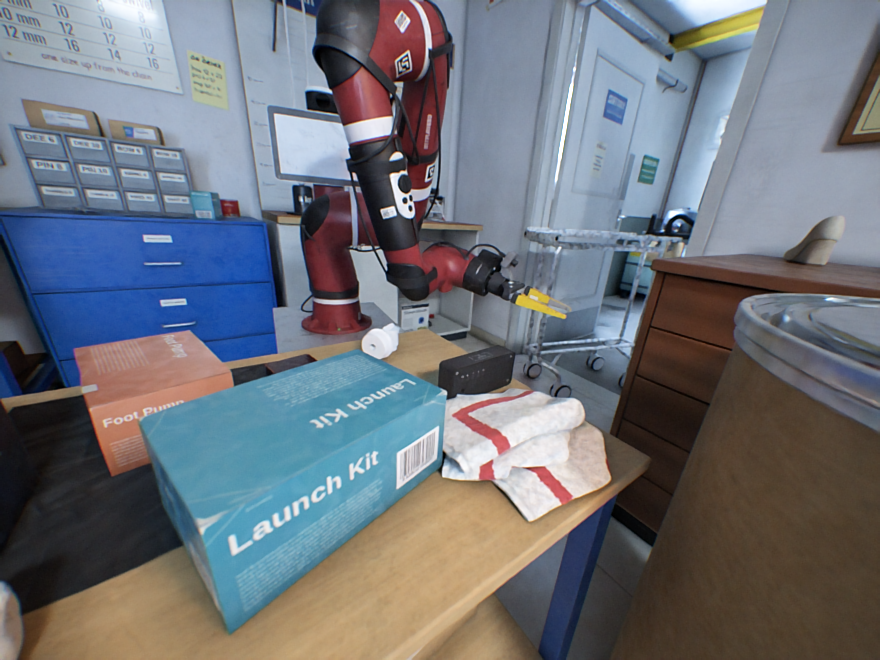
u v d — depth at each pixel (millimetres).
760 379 314
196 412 315
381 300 2167
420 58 563
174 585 279
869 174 1094
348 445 289
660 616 426
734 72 3985
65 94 1491
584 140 2155
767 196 1287
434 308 3008
